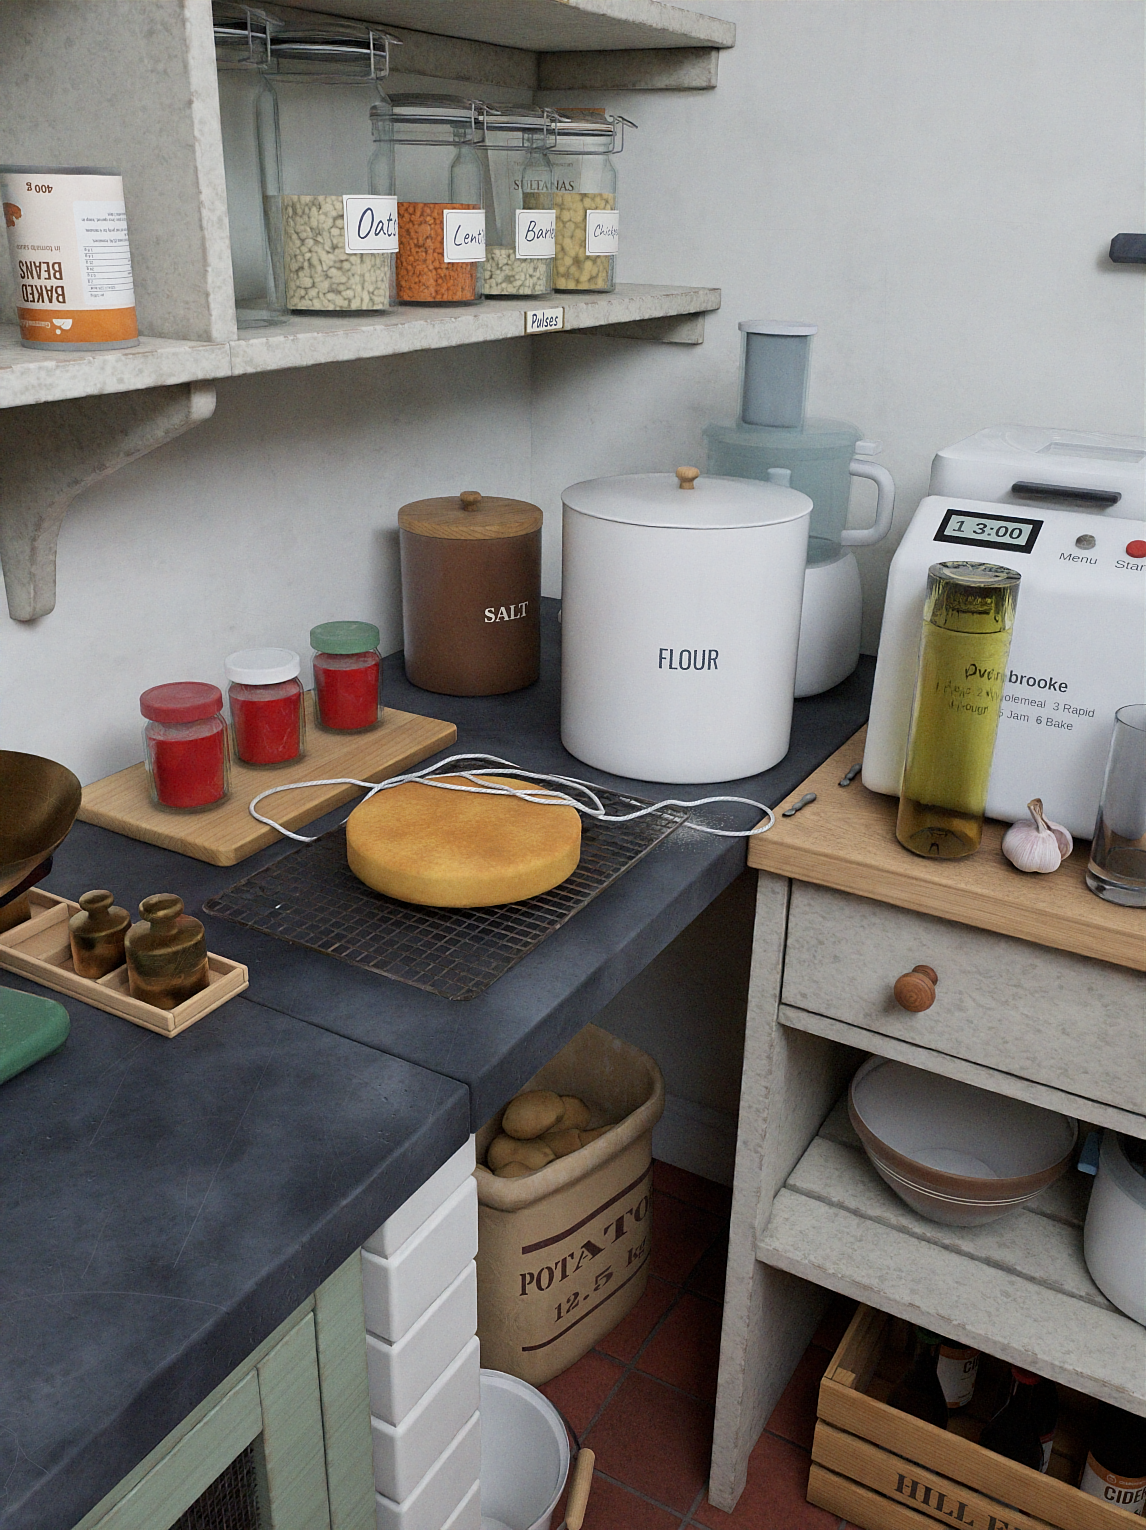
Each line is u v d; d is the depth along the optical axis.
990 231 1.438
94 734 1.256
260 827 1.141
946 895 1.117
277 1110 0.819
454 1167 0.918
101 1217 0.732
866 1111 1.481
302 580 1.465
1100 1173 1.323
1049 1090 1.162
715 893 1.162
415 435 1.586
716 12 1.504
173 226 0.914
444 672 1.485
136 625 1.272
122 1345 0.651
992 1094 1.517
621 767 1.290
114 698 1.268
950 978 1.170
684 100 1.554
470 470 1.700
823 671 1.485
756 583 1.218
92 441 1.023
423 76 1.463
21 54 0.931
